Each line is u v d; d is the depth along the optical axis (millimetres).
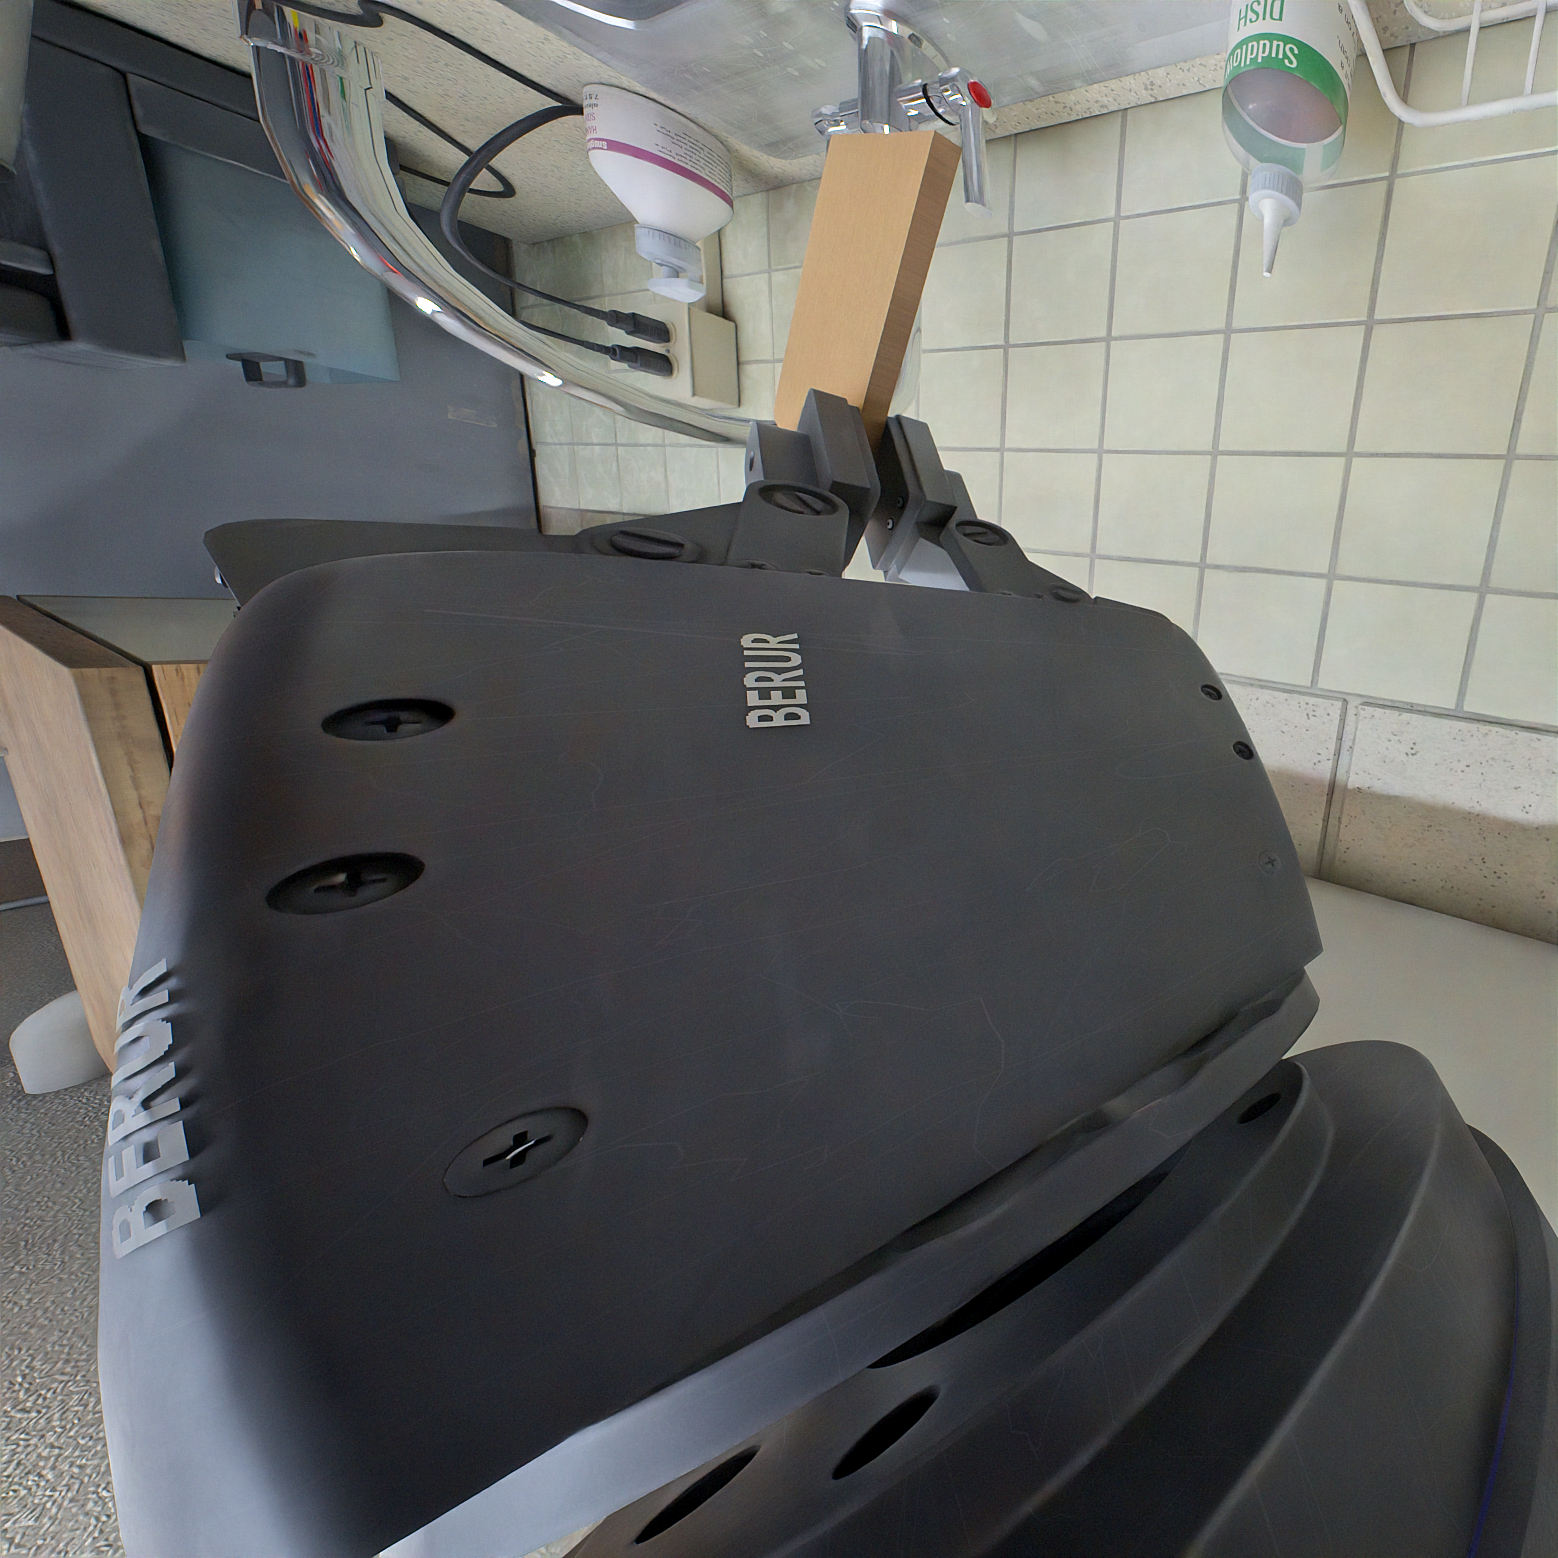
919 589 87
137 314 416
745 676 62
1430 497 351
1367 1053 88
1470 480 342
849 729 64
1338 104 277
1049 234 420
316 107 202
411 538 64
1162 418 408
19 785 471
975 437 470
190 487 554
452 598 53
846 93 393
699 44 366
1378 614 372
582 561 62
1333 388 363
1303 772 407
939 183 98
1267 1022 60
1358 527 369
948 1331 58
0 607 431
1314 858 413
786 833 54
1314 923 91
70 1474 427
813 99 401
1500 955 339
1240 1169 55
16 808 518
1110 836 74
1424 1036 269
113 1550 399
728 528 86
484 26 371
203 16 385
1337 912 368
